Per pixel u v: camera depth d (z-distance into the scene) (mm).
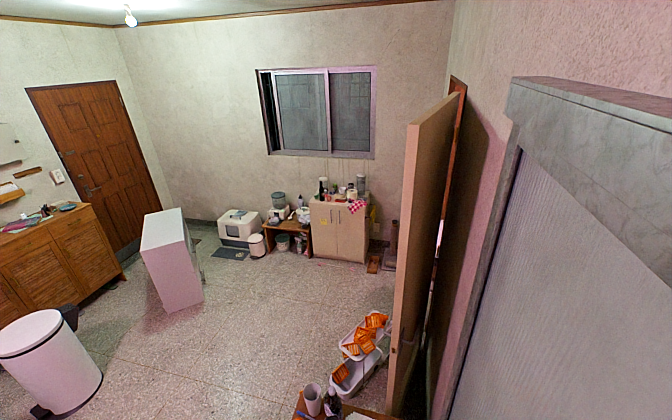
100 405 2080
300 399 1382
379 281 3103
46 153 2737
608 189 264
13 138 2430
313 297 2934
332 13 2615
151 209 3913
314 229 3284
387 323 1384
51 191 2801
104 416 2013
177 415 2000
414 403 2008
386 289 2993
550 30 559
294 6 2571
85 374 2081
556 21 538
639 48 328
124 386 2196
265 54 2936
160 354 2426
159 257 2557
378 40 2620
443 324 1516
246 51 2971
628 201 239
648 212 218
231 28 2904
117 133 3376
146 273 3377
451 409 968
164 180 4084
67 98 2862
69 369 1970
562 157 350
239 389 2142
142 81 3451
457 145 1560
